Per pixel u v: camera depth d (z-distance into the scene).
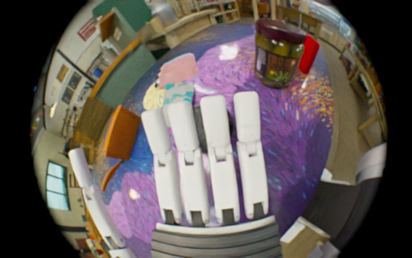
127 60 0.374
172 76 0.274
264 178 0.053
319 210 0.077
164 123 0.063
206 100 0.052
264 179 0.053
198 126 0.114
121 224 0.166
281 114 0.164
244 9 2.263
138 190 0.192
